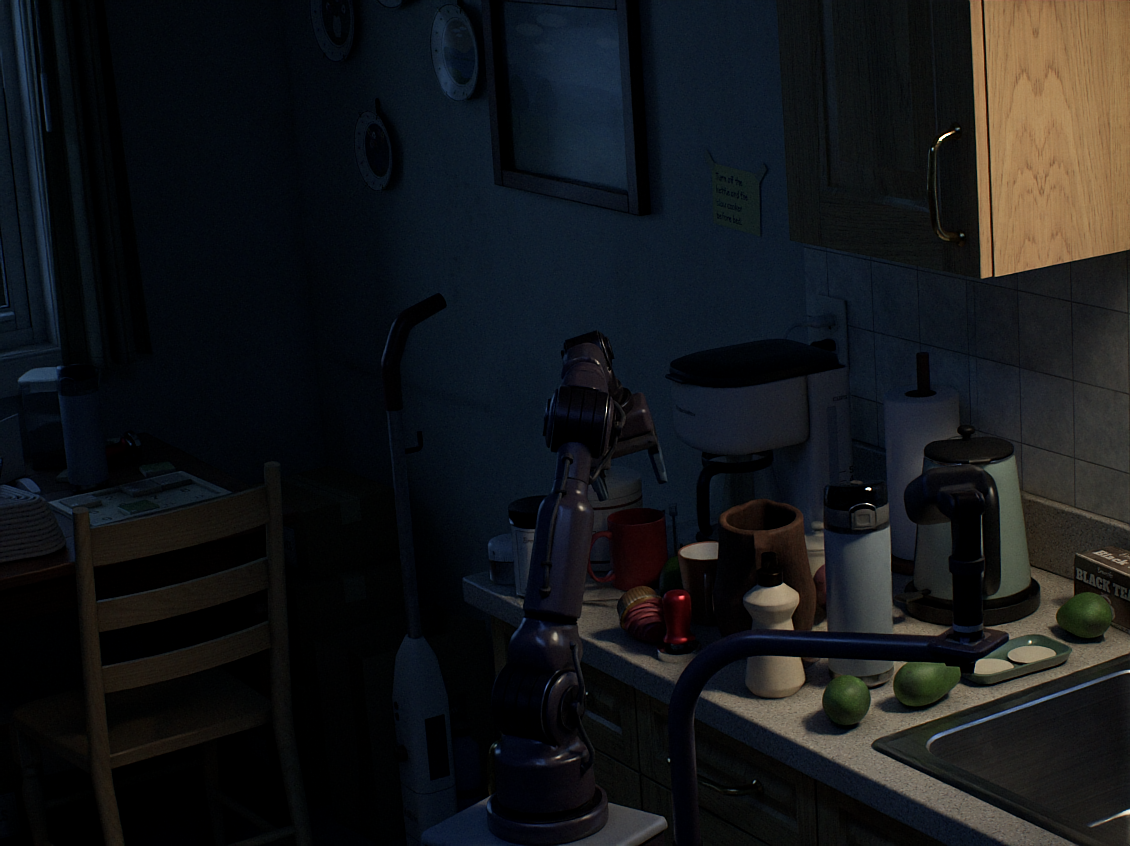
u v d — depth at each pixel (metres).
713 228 3.779
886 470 3.463
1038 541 3.189
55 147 4.805
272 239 5.163
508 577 3.301
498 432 4.565
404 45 4.600
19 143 4.886
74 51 4.686
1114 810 2.820
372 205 4.862
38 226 4.908
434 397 4.780
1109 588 2.947
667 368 3.982
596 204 4.032
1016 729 2.718
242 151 5.087
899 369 3.411
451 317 4.646
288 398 5.254
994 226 2.720
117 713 4.206
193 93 5.004
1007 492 2.992
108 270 4.818
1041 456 3.170
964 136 2.700
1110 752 2.804
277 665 4.117
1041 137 2.734
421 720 4.149
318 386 5.285
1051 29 2.713
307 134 5.079
